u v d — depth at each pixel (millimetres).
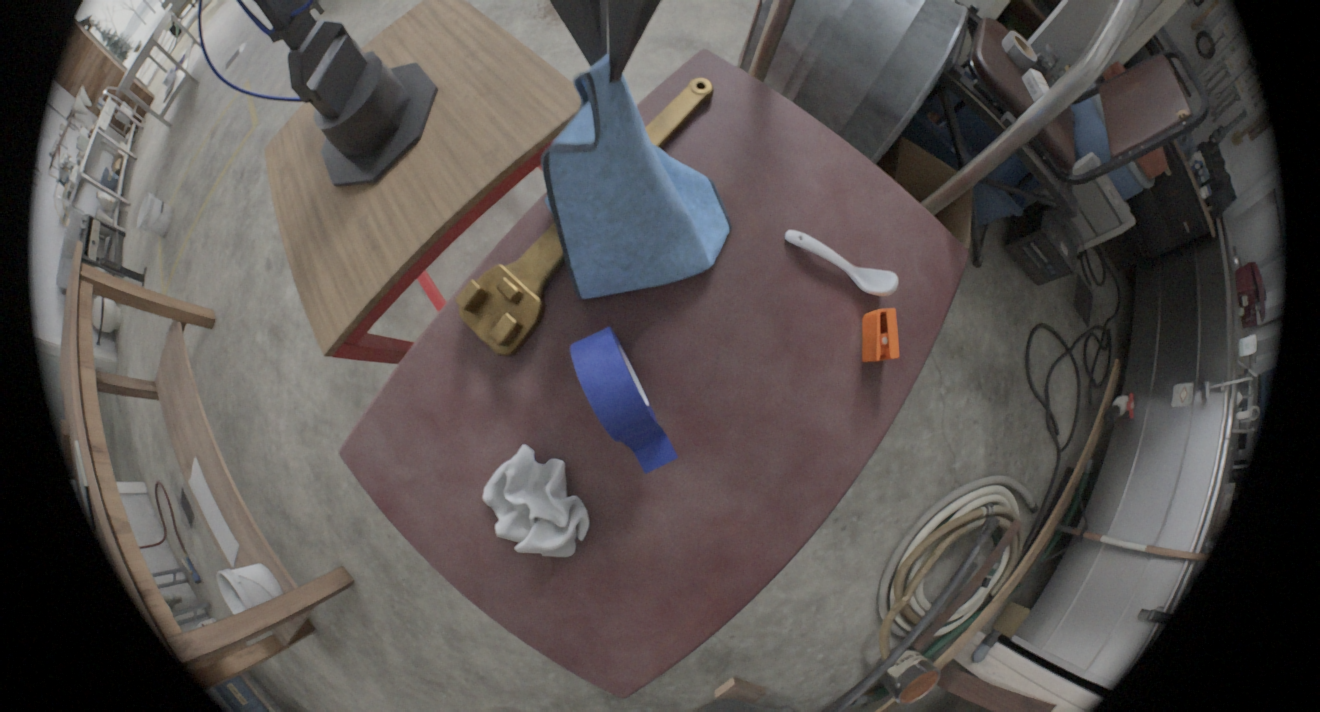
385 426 318
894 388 338
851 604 721
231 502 524
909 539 755
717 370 346
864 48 613
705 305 364
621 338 354
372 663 549
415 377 336
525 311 342
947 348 957
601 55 177
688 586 280
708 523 302
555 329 355
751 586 279
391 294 392
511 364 345
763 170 407
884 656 562
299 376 892
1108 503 490
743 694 594
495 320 339
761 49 449
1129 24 92
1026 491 754
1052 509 708
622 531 299
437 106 440
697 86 431
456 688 573
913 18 554
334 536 730
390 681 528
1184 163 412
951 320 983
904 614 634
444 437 320
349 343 374
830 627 697
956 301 1001
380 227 389
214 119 1292
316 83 291
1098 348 918
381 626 631
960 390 916
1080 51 672
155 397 562
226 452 748
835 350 351
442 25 493
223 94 1363
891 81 605
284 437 818
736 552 292
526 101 438
